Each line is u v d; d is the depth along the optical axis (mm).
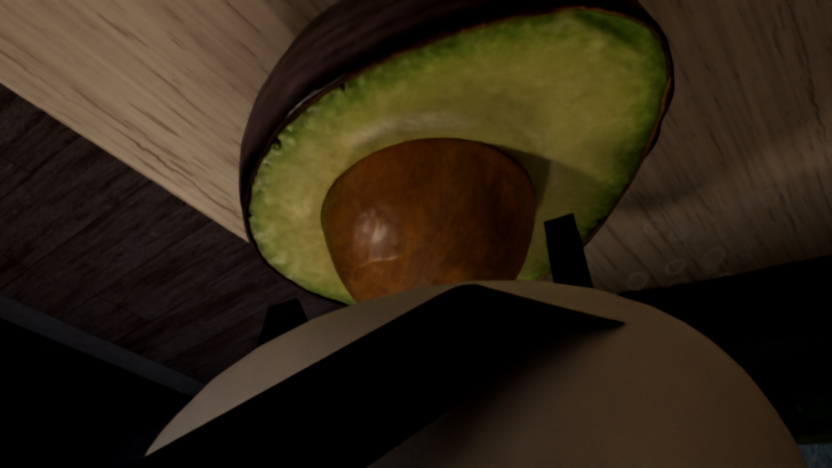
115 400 2482
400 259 130
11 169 1603
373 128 126
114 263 1895
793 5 160
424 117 125
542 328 59
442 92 121
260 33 155
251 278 1994
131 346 2225
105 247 1840
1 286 1935
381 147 130
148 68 160
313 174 135
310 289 164
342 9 127
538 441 53
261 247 151
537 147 133
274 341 75
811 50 170
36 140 1542
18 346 2165
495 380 58
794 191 211
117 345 2214
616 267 235
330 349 67
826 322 216
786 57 171
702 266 239
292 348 70
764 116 186
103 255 1865
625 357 61
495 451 53
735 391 63
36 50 154
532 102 125
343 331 68
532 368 59
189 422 71
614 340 63
